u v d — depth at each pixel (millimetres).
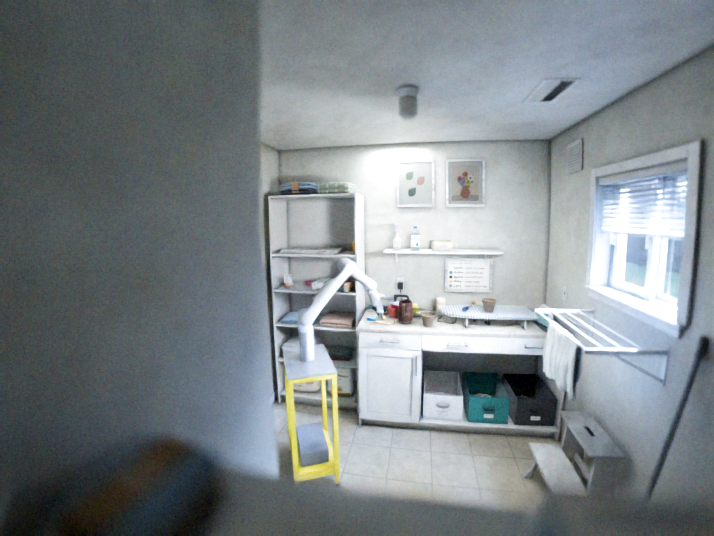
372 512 312
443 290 2792
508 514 301
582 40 1028
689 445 1071
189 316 514
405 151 2744
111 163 368
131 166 397
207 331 561
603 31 964
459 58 1211
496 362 2737
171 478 284
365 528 294
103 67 348
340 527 295
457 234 2724
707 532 190
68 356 314
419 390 2333
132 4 380
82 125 328
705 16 836
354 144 2785
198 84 522
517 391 2643
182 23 473
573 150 2073
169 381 463
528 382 2620
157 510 248
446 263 2746
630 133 1479
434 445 2235
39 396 283
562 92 1494
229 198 631
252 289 726
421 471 1985
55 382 299
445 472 1966
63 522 229
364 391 2421
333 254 2599
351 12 922
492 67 1278
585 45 1059
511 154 2570
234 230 652
